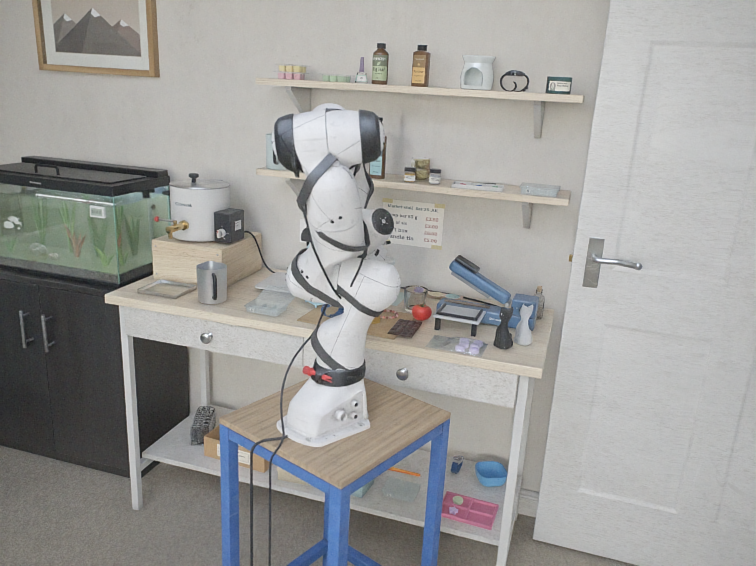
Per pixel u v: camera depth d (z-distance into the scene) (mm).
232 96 2267
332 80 1981
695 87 1700
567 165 1988
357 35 2079
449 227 2153
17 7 2436
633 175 1805
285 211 2322
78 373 2306
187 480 2425
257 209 2354
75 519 2189
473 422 2315
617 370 1958
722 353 1852
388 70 2078
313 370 1476
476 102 2021
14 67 2511
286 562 2043
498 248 2121
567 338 1977
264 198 2334
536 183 2030
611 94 1763
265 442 1422
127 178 2227
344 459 1372
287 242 2352
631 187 1815
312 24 2114
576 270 1915
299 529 2194
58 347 2302
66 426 2393
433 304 2080
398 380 1789
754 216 1736
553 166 2002
